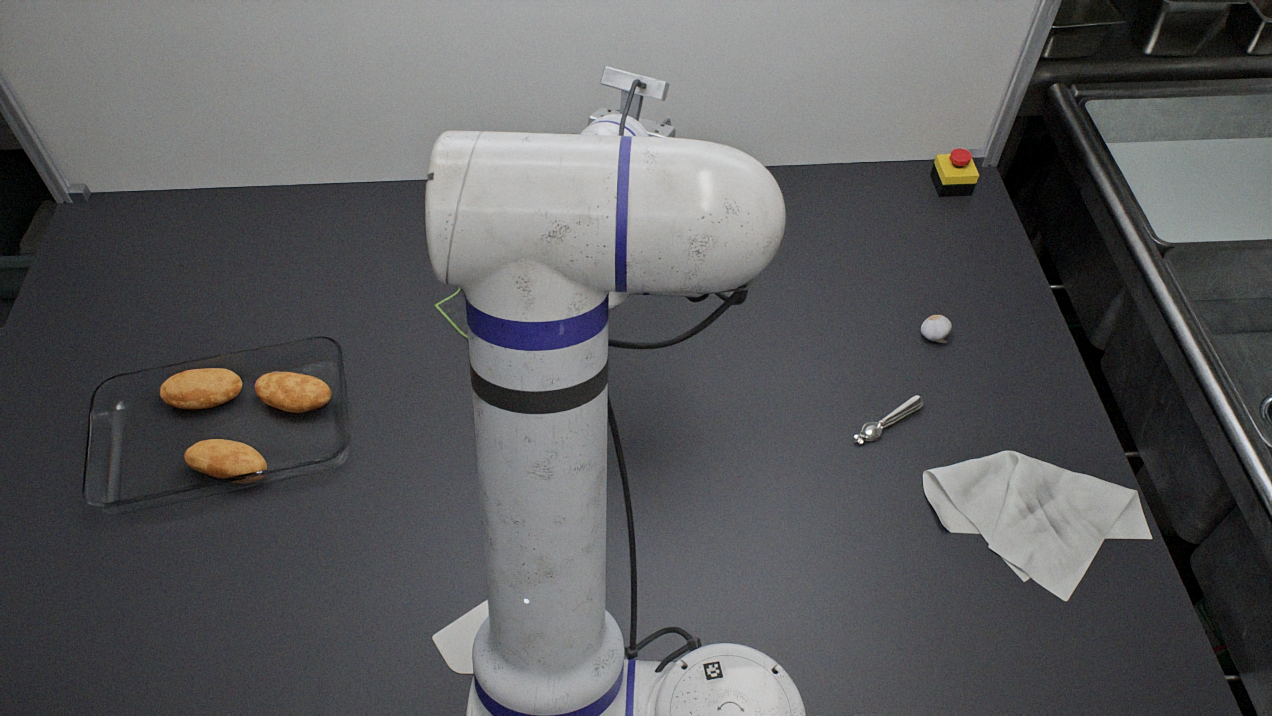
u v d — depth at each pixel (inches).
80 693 51.96
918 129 76.35
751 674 40.23
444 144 28.08
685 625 54.33
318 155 74.85
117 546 57.35
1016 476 58.78
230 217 74.69
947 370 65.50
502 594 35.50
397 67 69.10
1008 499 58.22
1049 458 61.16
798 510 58.85
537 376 30.07
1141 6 82.20
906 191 76.54
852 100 73.75
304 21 65.83
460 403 63.79
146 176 75.47
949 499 59.22
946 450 61.53
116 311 68.75
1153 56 82.74
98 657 53.18
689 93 72.36
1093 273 76.37
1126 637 53.90
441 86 70.57
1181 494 66.08
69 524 58.25
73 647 53.53
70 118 70.85
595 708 37.79
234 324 68.00
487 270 28.45
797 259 71.93
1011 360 66.03
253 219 74.56
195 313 68.64
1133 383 71.38
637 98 52.06
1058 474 59.64
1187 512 65.49
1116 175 72.15
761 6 66.99
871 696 51.87
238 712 51.33
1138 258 66.85
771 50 69.83
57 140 72.31
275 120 72.06
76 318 68.34
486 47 68.25
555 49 68.71
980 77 72.78
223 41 66.65
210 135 72.77
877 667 52.84
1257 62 78.74
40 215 104.82
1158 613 54.77
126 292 69.87
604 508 35.01
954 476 59.27
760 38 68.99
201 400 61.73
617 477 60.29
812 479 60.20
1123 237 68.55
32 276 70.85
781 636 53.93
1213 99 78.36
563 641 36.19
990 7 68.12
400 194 76.31
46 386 64.65
